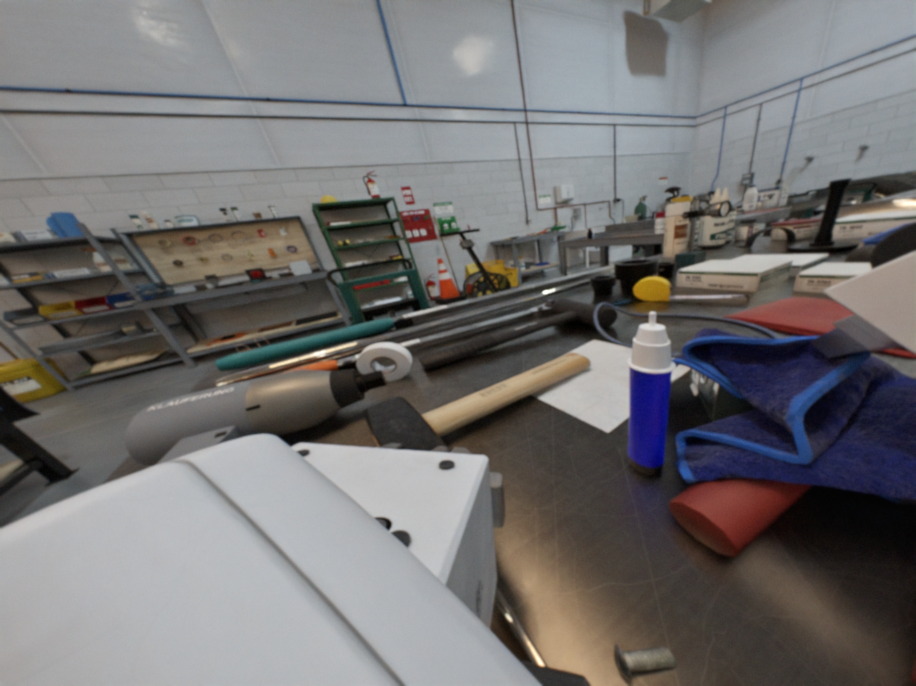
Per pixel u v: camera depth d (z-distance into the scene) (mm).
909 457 143
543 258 5194
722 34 5149
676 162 6032
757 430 181
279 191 3226
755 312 420
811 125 4734
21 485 1365
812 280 480
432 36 3445
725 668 111
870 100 4198
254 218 3197
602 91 4723
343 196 3517
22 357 2728
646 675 113
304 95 3083
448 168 3980
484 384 350
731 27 5029
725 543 140
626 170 5469
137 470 287
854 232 855
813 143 4790
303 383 291
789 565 139
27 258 2568
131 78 2534
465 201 4228
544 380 308
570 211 5155
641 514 172
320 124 3215
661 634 123
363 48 3189
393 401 281
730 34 5071
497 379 357
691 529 156
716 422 205
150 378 2647
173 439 253
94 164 2582
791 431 157
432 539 67
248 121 2948
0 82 2254
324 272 3003
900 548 139
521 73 4021
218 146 2903
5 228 2468
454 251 4381
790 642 115
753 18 4791
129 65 2509
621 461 211
